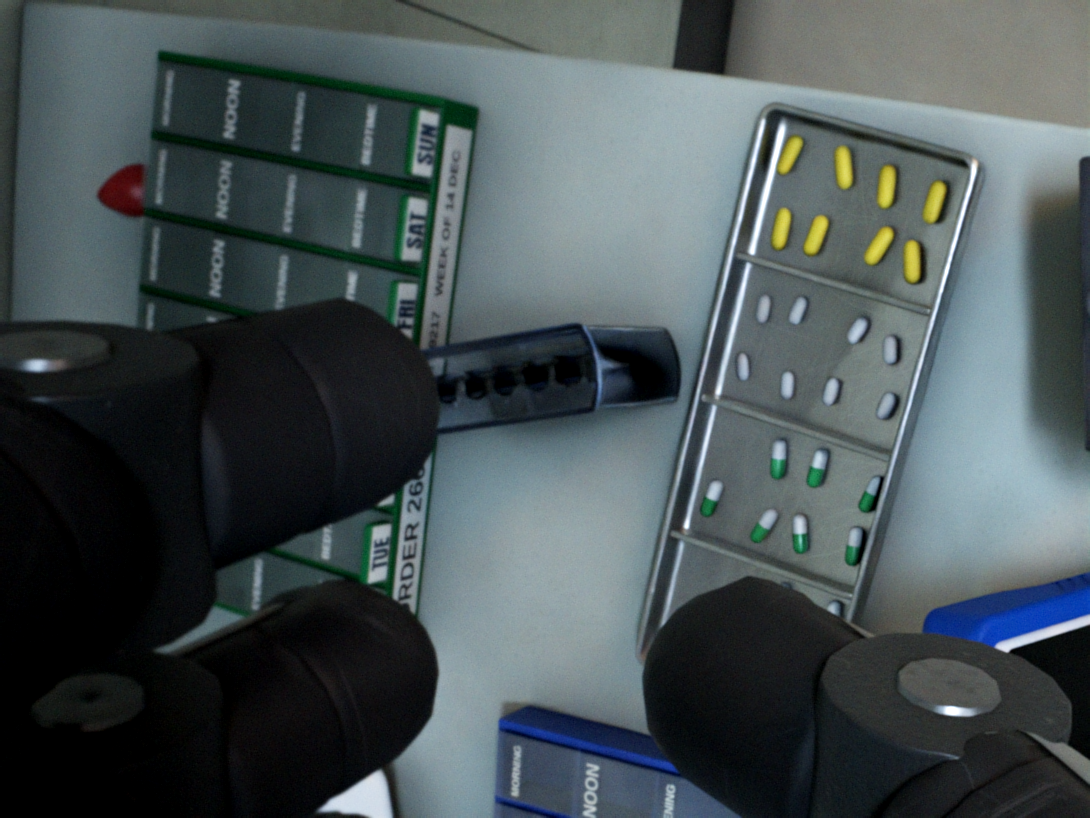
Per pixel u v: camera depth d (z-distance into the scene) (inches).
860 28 46.67
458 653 21.37
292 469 3.05
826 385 18.46
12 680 2.19
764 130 17.66
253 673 3.33
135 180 20.36
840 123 17.32
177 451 2.70
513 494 20.49
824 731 3.60
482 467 20.55
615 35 40.72
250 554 3.14
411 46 19.45
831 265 18.23
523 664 21.07
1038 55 45.23
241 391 2.92
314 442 3.11
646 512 19.93
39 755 2.74
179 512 2.75
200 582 2.88
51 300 22.33
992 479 18.39
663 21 43.36
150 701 3.05
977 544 18.64
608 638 20.55
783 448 18.80
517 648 21.04
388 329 3.46
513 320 19.89
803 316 18.48
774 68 47.79
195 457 2.78
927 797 3.33
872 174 17.82
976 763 3.36
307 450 3.09
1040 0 44.84
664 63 44.14
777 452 18.79
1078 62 44.93
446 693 21.60
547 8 36.86
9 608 2.15
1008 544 18.51
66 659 2.38
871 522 18.83
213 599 2.99
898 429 17.97
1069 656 14.40
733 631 3.98
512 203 19.51
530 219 19.48
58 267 22.14
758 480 19.16
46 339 2.66
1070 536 18.25
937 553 18.82
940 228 17.72
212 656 3.32
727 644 3.96
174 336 2.92
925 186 17.66
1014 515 18.41
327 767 3.48
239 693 3.26
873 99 17.80
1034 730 3.59
